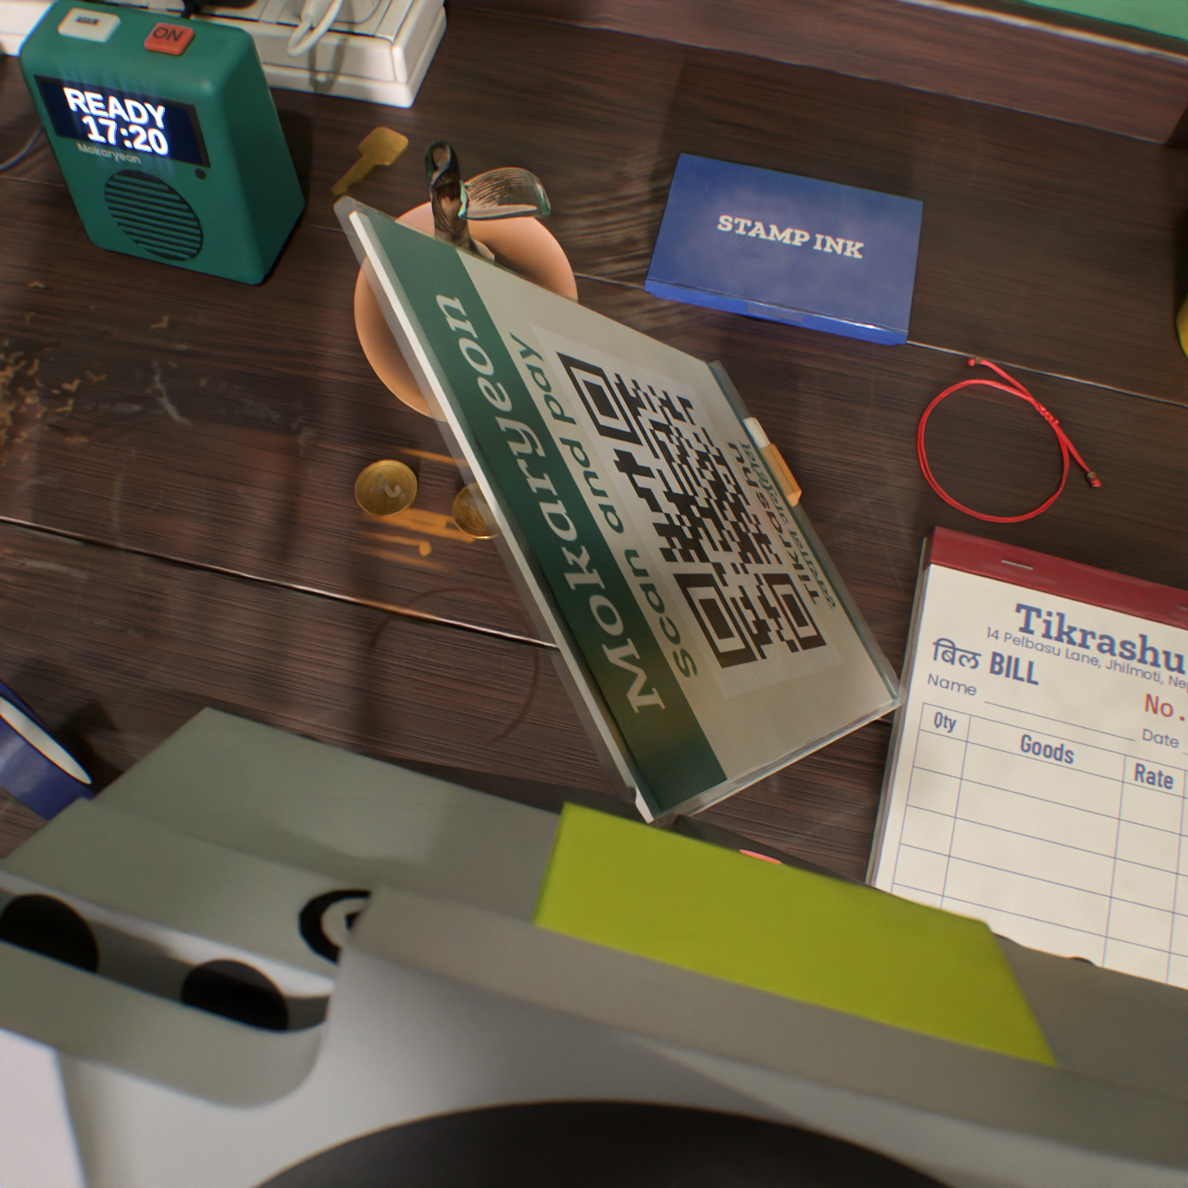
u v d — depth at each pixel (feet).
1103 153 1.600
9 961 0.175
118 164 1.330
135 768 0.249
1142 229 1.542
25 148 1.542
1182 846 1.163
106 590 1.302
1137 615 1.267
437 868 0.246
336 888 0.221
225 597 1.300
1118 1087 0.167
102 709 1.244
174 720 1.240
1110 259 1.518
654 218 1.531
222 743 0.273
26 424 1.393
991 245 1.523
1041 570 1.286
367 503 1.341
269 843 0.236
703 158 1.519
